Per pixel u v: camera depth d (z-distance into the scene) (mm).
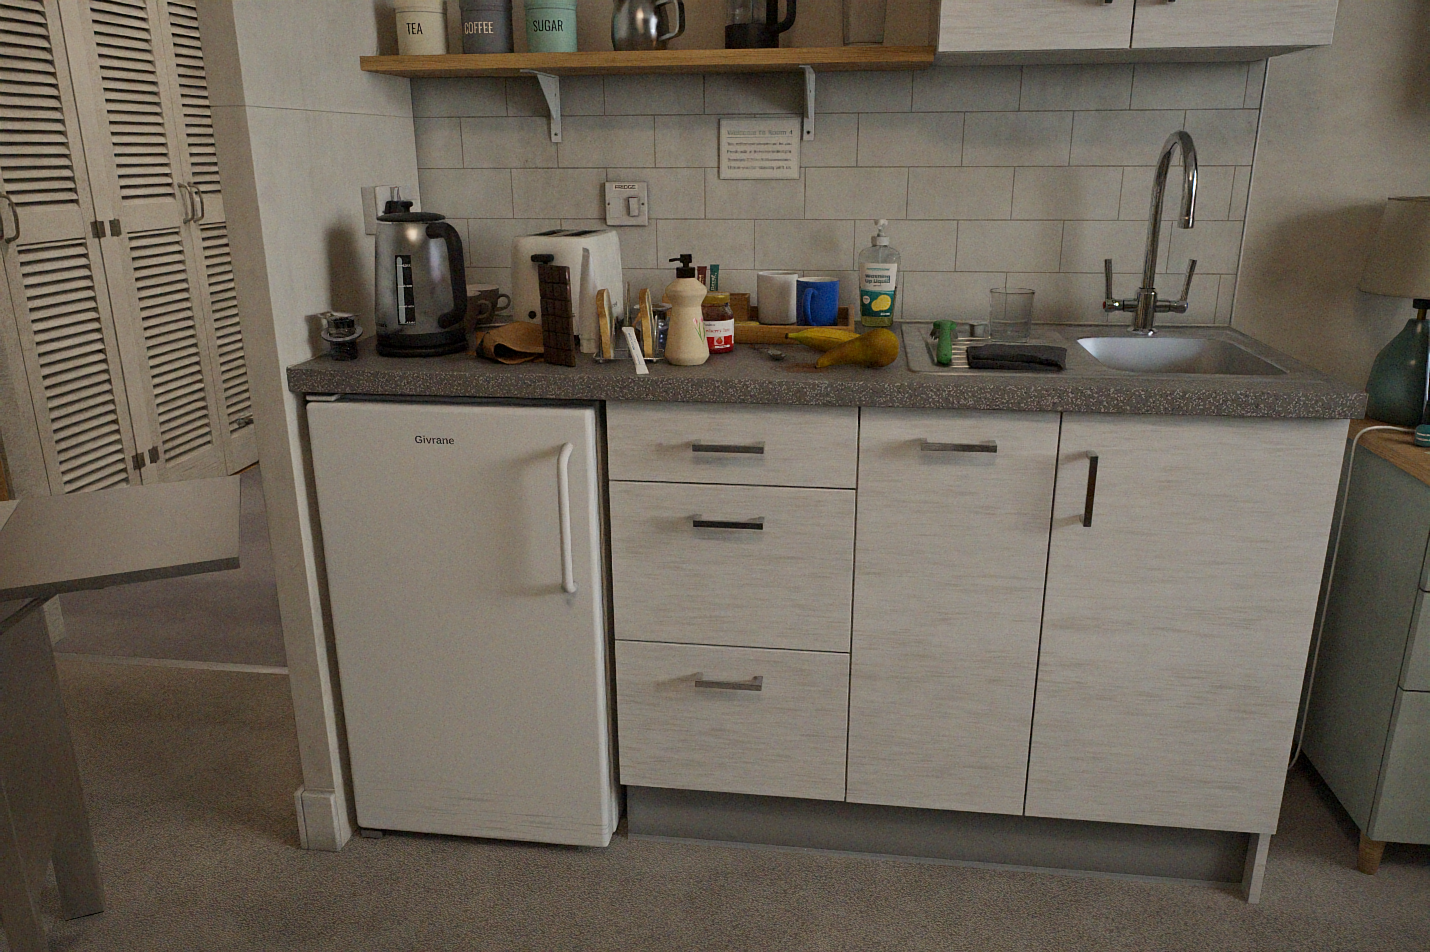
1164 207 1987
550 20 1880
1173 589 1620
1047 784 1748
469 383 1652
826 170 2051
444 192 2167
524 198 2148
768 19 1845
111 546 1394
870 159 2033
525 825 1893
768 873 1864
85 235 3323
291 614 1806
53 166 3206
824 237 2089
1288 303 2014
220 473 4076
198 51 3870
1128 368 1929
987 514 1626
